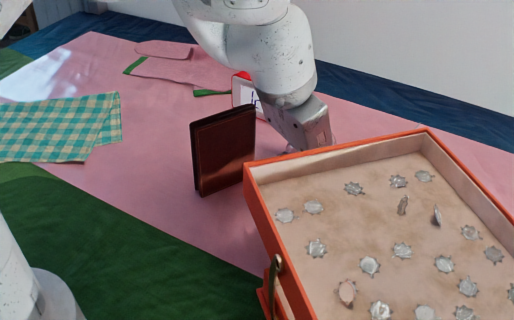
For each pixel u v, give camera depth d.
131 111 0.729
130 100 0.753
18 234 0.513
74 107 0.730
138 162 0.626
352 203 0.436
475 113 0.752
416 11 0.735
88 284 0.462
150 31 0.997
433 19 0.728
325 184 0.457
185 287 0.465
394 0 0.744
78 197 0.568
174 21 1.025
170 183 0.593
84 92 0.778
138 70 0.833
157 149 0.651
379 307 0.341
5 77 0.828
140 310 0.440
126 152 0.643
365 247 0.392
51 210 0.547
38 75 0.830
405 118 0.731
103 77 0.822
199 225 0.535
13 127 0.686
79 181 0.592
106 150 0.647
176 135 0.679
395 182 0.459
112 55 0.897
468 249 0.388
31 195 0.568
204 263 0.491
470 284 0.356
